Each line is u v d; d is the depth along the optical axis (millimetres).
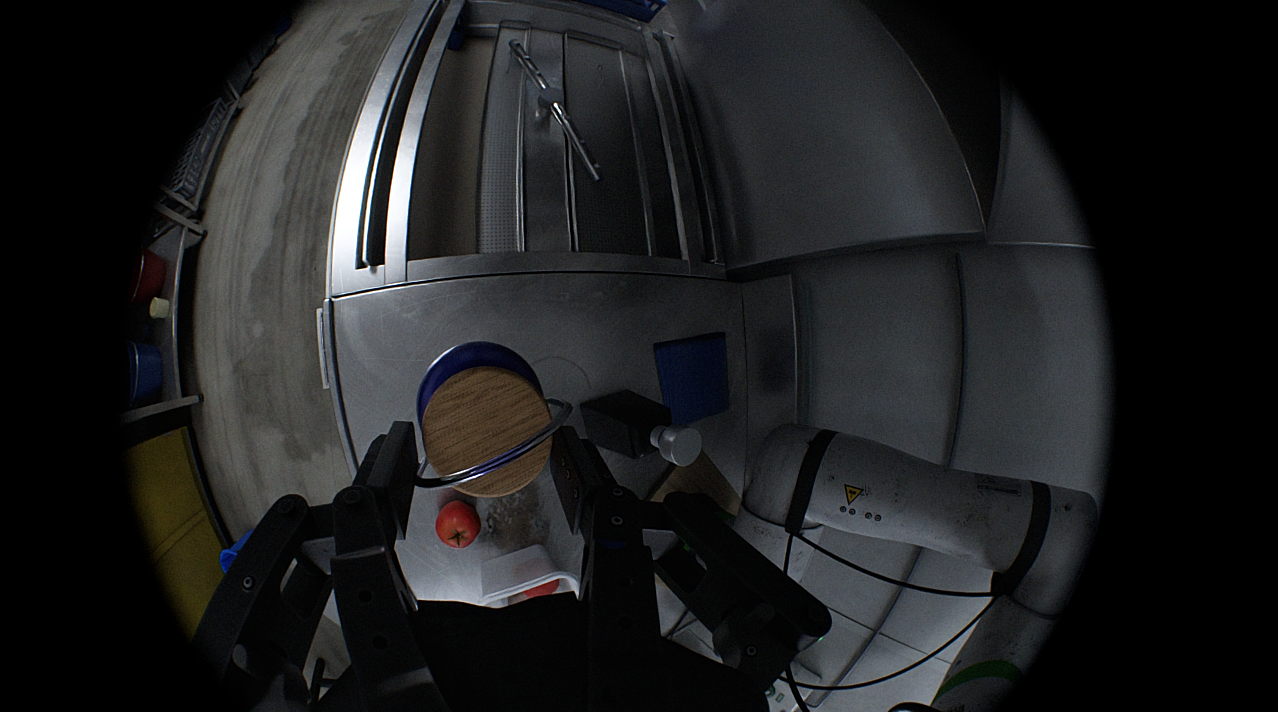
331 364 256
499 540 384
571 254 399
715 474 558
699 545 68
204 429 453
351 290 266
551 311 394
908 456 229
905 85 124
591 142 481
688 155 503
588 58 439
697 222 535
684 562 82
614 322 439
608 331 436
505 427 105
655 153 549
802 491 307
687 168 516
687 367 500
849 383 408
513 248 448
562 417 94
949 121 98
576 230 474
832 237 340
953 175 140
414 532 325
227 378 549
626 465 472
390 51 182
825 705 349
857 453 270
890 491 218
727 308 547
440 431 94
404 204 280
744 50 307
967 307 205
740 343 572
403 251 291
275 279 656
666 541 78
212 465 475
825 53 192
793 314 468
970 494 141
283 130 440
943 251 218
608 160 503
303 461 796
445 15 194
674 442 281
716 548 66
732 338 560
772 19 214
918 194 198
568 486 94
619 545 57
